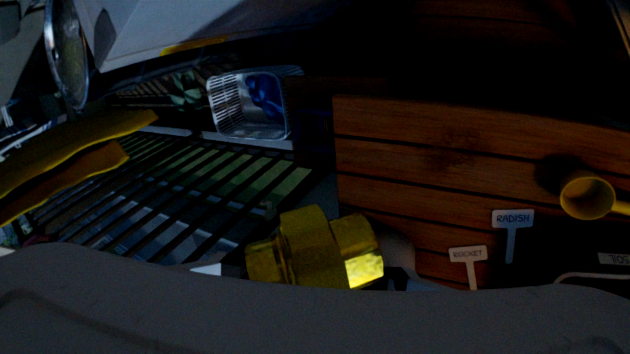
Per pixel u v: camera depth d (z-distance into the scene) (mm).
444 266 448
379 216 456
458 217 398
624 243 292
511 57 854
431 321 63
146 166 1226
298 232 108
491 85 927
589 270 267
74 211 906
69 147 378
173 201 948
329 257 104
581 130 274
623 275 236
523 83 873
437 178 386
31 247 63
